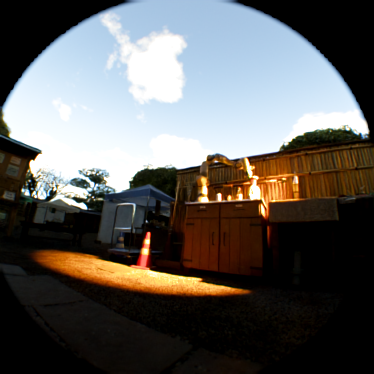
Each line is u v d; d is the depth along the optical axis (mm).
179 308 909
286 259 1945
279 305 983
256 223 1750
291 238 1972
